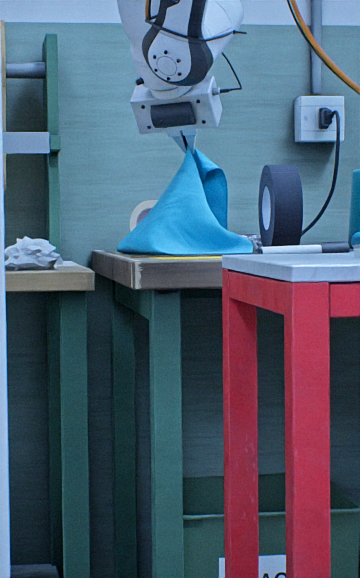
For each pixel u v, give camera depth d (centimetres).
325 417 128.2
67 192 254.0
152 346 190.8
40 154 252.9
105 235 255.4
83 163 254.1
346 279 127.8
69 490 209.6
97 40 253.3
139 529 259.3
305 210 260.6
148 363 257.8
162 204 211.7
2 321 100.1
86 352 208.9
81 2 252.5
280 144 259.3
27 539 256.3
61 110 253.0
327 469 128.5
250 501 163.5
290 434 128.8
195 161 216.5
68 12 252.2
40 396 255.3
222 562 202.6
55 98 237.9
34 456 255.7
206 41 186.6
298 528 128.4
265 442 261.9
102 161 254.6
